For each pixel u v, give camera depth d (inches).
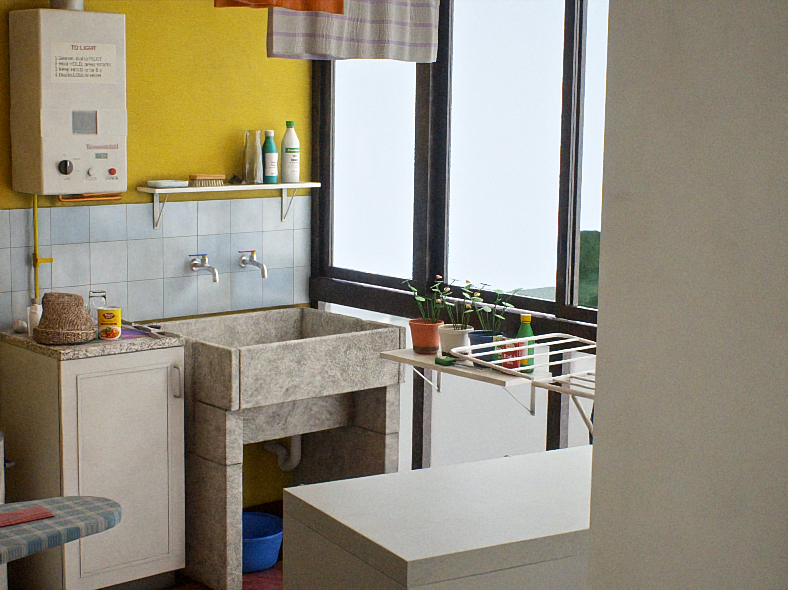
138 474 178.48
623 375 34.23
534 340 177.69
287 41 126.84
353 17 131.91
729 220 31.48
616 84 33.64
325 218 213.70
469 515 103.59
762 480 31.37
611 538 34.95
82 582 174.77
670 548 33.54
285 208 211.25
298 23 127.32
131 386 176.25
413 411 200.29
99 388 173.17
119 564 178.14
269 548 193.15
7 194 181.26
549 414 179.93
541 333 179.51
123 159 182.28
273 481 216.55
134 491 178.38
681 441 33.03
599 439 34.99
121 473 176.76
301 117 211.88
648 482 33.90
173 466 181.95
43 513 104.24
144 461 178.86
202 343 182.76
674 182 32.57
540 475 114.92
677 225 32.60
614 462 34.67
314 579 105.87
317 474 212.27
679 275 32.68
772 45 30.25
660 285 33.13
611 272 34.25
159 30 193.55
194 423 186.25
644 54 32.92
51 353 170.60
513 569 97.90
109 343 174.44
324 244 214.42
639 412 33.93
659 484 33.64
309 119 212.95
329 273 214.07
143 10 191.48
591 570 35.55
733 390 31.78
